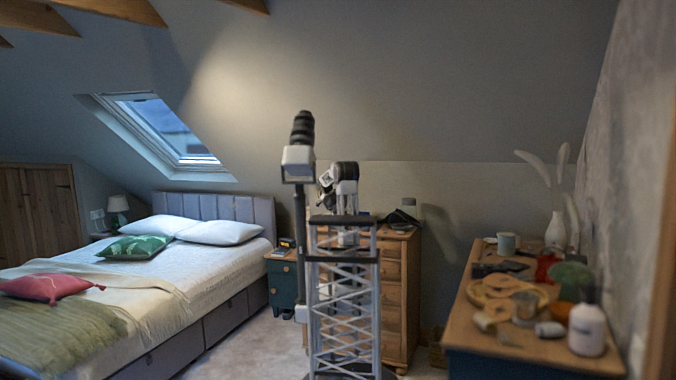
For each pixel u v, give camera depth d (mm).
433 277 3047
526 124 2381
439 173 2895
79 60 2790
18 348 2077
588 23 1776
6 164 4543
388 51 2145
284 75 2474
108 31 2481
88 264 3062
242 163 3530
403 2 1884
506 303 1596
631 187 1362
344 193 2101
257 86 2616
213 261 3216
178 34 2374
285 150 1952
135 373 2511
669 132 1050
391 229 2748
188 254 3425
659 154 1114
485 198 2815
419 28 1984
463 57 2073
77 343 2108
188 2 2157
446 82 2240
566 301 1601
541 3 1746
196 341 2995
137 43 2516
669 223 959
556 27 1824
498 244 2252
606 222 1695
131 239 3372
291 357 3059
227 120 3019
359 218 1931
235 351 3156
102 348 2186
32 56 2869
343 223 1894
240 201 3957
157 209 4353
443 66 2150
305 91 2556
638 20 1381
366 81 2367
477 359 1411
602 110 1889
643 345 1164
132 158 3922
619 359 1300
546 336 1415
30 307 2452
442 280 3027
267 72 2484
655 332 1013
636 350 1178
